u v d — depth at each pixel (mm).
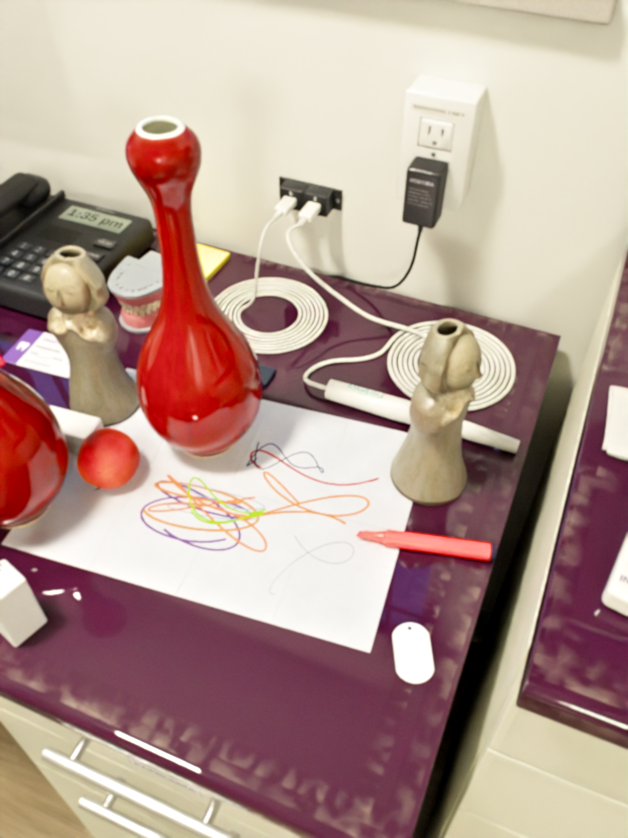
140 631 601
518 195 774
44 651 589
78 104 916
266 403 776
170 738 544
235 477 709
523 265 828
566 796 554
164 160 501
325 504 688
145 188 525
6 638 592
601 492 513
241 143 863
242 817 635
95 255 880
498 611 1067
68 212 947
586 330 854
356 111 781
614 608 447
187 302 598
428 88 705
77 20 836
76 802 929
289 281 915
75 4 823
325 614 612
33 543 657
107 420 746
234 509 684
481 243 830
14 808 1198
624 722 407
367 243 890
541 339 850
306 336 849
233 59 794
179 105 860
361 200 852
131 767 670
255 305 887
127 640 596
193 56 810
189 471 713
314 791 520
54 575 635
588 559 476
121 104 891
